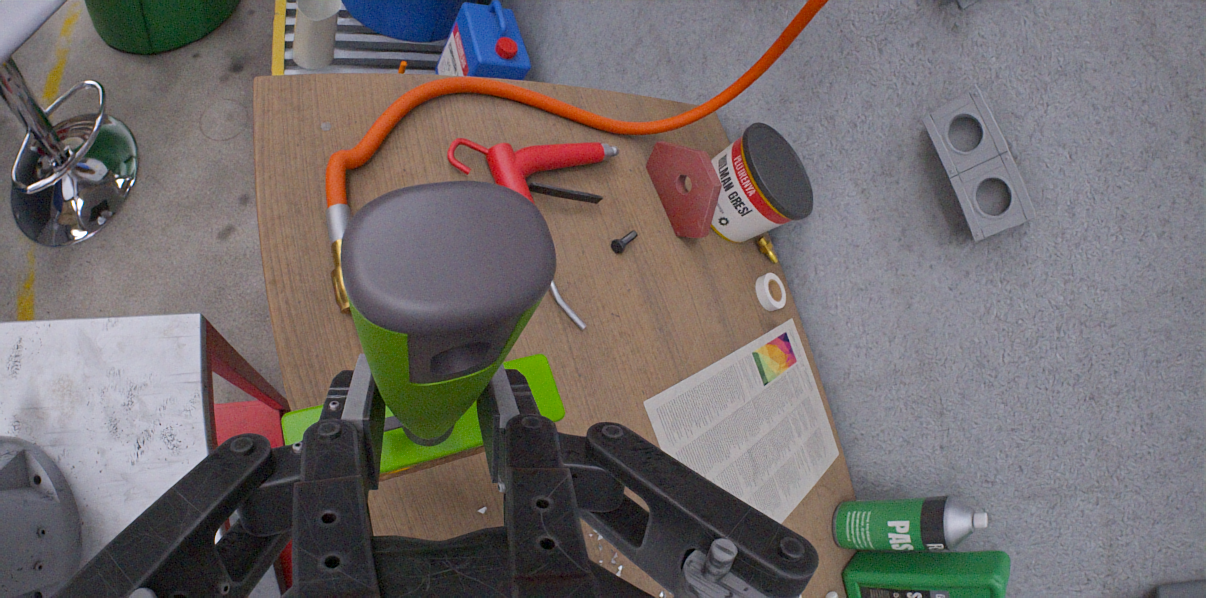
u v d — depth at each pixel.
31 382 0.150
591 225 0.430
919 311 0.482
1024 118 0.344
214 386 0.761
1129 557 0.272
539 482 0.076
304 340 0.255
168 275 0.745
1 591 0.077
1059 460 0.355
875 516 0.473
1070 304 0.339
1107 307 0.306
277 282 0.253
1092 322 0.321
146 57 0.762
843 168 0.526
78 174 0.584
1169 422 0.250
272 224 0.259
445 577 0.058
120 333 0.207
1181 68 0.195
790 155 0.528
